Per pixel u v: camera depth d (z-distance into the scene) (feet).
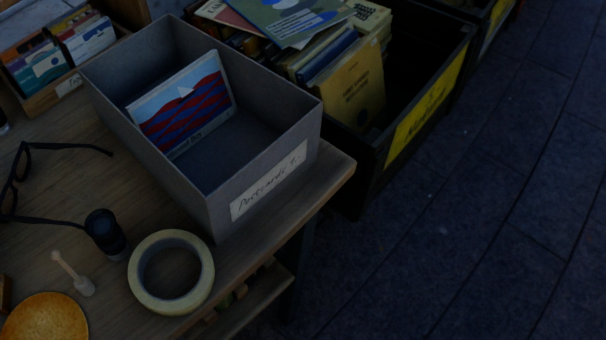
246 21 2.837
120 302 1.479
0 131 2.392
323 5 2.687
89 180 1.978
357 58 2.403
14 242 1.823
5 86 2.799
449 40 2.525
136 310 1.438
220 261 1.487
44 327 1.467
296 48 2.495
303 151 1.538
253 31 2.731
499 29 2.981
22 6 4.695
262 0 2.937
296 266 2.285
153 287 1.488
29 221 1.757
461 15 2.428
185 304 1.330
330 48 2.519
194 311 1.374
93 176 1.989
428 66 2.801
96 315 1.464
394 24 2.997
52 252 1.328
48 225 1.845
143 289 1.415
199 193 1.321
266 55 2.637
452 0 3.079
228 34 2.986
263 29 2.685
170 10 5.008
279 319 3.261
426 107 2.244
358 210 2.371
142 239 1.659
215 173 1.784
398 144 2.206
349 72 2.395
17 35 4.266
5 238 1.854
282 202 1.587
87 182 1.972
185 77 1.819
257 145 1.824
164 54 2.303
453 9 2.462
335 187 1.576
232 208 1.430
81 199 1.905
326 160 1.660
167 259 1.559
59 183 2.017
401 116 2.024
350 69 2.393
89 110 2.359
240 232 1.551
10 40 4.232
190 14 3.243
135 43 2.154
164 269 1.531
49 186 2.021
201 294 1.340
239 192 1.403
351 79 2.422
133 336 1.366
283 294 2.798
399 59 3.059
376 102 2.627
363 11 2.843
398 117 2.026
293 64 2.500
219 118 1.962
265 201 1.575
